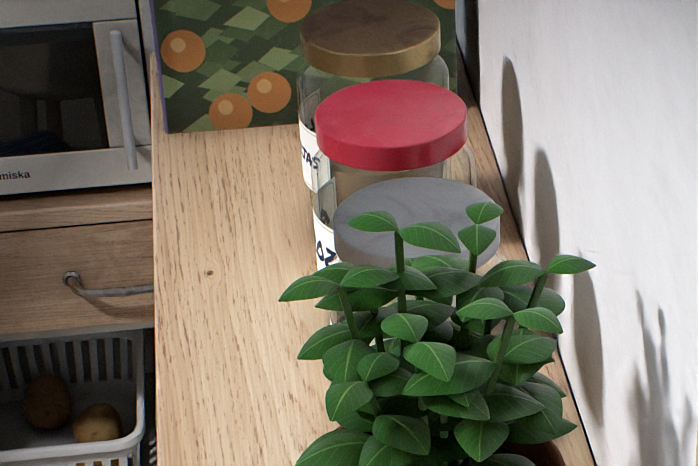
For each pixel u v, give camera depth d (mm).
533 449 888
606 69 899
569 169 1026
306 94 1342
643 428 893
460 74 1413
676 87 760
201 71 1322
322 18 1169
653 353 854
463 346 853
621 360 931
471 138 1331
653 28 791
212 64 1320
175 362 1112
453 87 1354
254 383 1093
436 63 1343
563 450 1037
